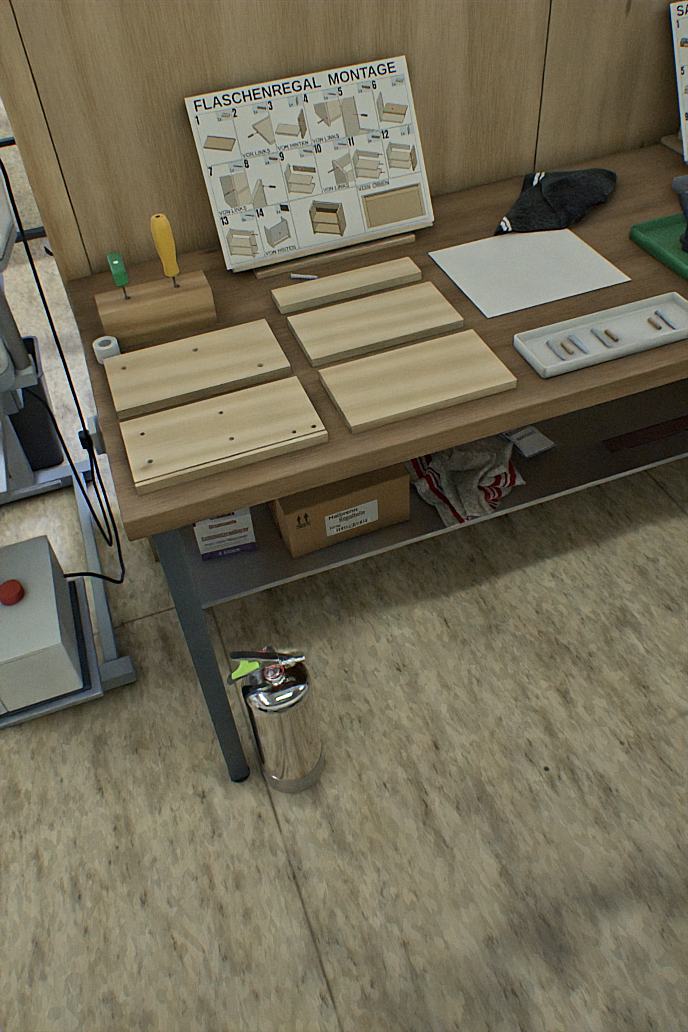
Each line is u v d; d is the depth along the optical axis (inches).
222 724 62.13
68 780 69.64
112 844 65.44
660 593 79.02
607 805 64.78
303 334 54.39
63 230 61.27
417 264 61.05
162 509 44.44
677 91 70.93
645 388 50.94
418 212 63.45
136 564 86.63
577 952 57.55
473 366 50.52
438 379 49.85
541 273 58.65
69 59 54.25
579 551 83.49
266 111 59.03
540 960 57.36
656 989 55.61
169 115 58.54
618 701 71.17
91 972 58.90
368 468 47.41
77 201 60.26
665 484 89.34
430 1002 56.03
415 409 48.12
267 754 63.61
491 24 61.94
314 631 78.80
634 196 66.23
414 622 78.70
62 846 65.62
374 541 75.16
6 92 54.27
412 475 80.75
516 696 72.23
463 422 47.78
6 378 52.58
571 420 85.16
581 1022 54.57
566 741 68.88
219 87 58.44
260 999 56.91
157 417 49.19
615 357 50.88
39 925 61.45
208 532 72.73
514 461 81.38
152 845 65.14
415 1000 56.18
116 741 71.94
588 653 74.83
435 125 65.63
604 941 57.92
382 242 62.87
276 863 63.44
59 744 72.14
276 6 56.30
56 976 58.88
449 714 71.46
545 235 62.52
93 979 58.57
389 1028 55.12
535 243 61.76
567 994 55.78
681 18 65.34
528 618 78.06
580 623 77.23
